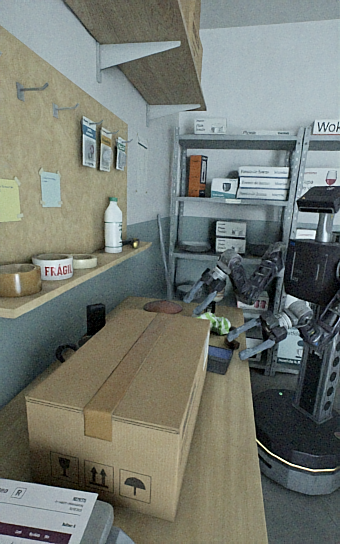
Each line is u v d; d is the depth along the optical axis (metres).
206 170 2.542
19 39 0.691
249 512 0.507
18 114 0.681
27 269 0.669
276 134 2.125
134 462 0.477
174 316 0.875
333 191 1.288
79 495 0.406
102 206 1.172
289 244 1.486
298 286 1.434
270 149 2.462
